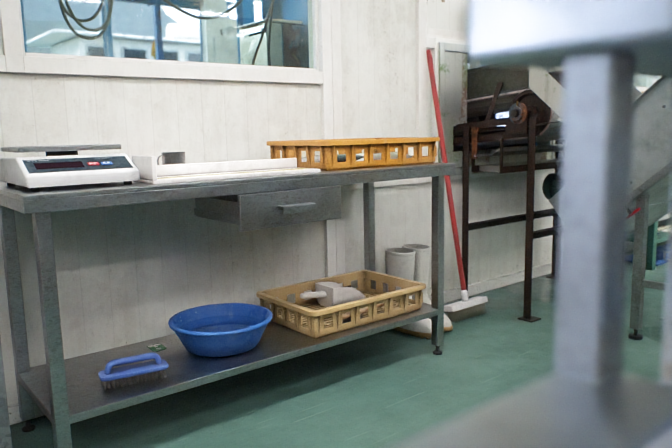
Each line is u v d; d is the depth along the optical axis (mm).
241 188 1893
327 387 2306
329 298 2589
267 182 1950
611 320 368
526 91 3010
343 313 2527
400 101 3050
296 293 2615
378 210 3033
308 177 2048
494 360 2536
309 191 2054
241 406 2162
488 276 3642
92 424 2051
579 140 358
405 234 3169
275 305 2418
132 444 1913
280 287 2570
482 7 382
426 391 2251
